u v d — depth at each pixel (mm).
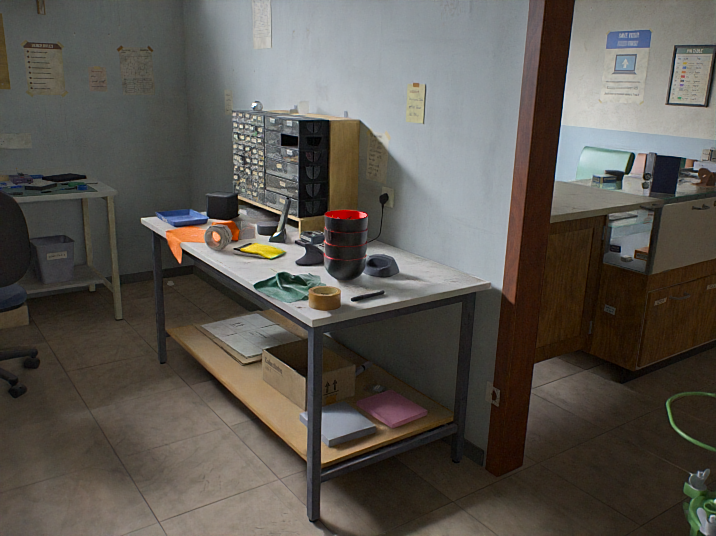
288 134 2864
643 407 3103
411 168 2697
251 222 3196
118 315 3938
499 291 2389
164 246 4718
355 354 3117
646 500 2411
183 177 4674
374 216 2952
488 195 2368
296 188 3155
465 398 2527
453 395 2678
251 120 3141
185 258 4833
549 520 2284
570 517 2303
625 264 3305
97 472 2468
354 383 2696
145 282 4661
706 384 3362
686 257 3293
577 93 6101
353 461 2289
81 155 4249
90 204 4355
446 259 2599
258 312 3568
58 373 3250
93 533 2146
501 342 2400
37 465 2500
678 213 3146
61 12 3985
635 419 2989
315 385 2086
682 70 5274
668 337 3355
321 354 2069
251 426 2823
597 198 2983
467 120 2402
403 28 2618
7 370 3262
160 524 2202
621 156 5643
